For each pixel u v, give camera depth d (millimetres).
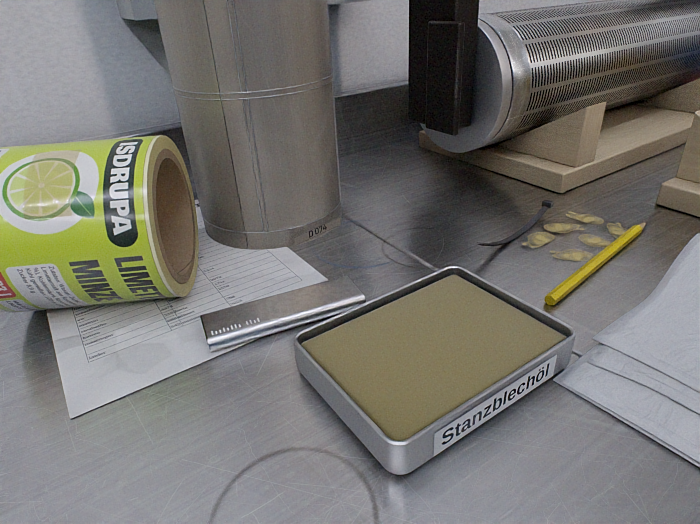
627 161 498
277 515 192
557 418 227
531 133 479
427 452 203
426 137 578
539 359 229
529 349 241
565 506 189
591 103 505
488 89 422
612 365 249
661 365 244
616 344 260
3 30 374
